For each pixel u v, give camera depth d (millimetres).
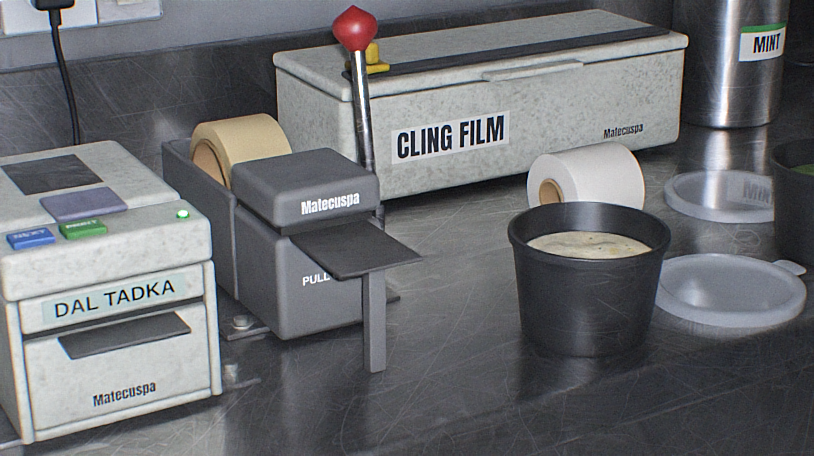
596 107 1234
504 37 1258
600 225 953
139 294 784
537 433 843
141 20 1236
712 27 1331
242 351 902
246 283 944
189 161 1011
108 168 872
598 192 1053
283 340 917
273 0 1335
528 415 834
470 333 926
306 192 879
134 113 1271
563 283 869
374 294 851
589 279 862
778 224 1054
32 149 1232
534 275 882
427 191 1172
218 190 959
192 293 802
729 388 921
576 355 891
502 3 1473
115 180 850
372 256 853
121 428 807
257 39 1313
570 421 854
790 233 1039
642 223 933
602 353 890
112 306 778
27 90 1212
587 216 954
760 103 1359
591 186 1050
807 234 1026
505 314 954
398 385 856
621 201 1065
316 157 939
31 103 1218
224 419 816
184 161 1014
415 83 1128
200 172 989
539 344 904
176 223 786
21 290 747
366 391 848
